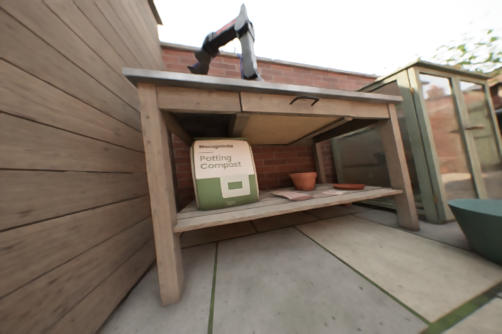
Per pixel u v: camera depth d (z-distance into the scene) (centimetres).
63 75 24.2
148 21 66.3
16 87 18.1
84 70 28.5
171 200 32.5
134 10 53.7
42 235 18.7
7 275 15.4
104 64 34.2
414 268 33.4
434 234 47.6
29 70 19.7
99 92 31.5
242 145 51.0
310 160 100.8
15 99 17.9
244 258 42.9
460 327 21.2
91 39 31.3
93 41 31.8
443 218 53.0
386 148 55.6
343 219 67.6
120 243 31.5
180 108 33.5
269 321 24.3
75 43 27.3
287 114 42.0
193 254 47.5
